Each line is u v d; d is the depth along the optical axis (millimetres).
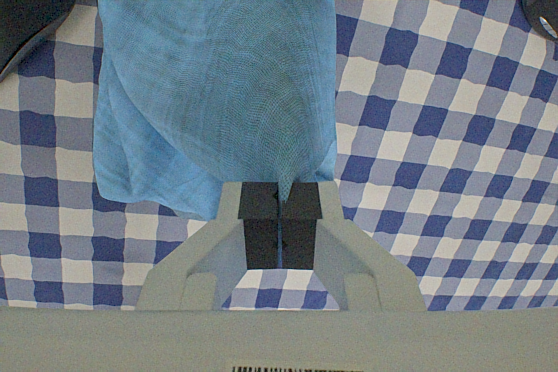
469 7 222
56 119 210
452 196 286
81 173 227
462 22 226
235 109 124
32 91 201
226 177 139
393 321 59
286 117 110
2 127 206
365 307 69
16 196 226
